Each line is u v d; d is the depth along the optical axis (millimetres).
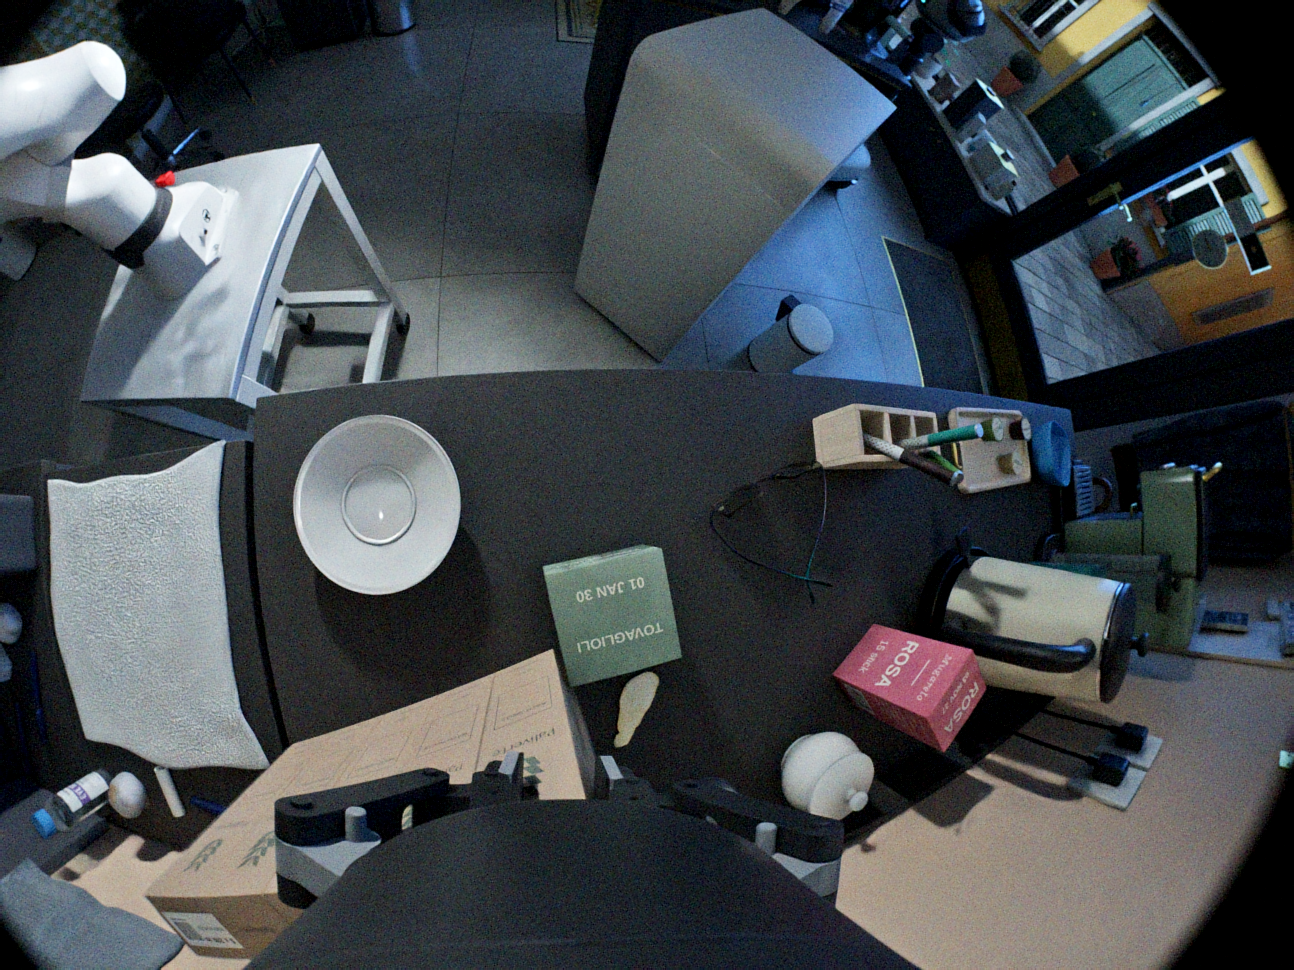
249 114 1060
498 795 84
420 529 296
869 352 1490
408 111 1205
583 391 335
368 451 291
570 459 329
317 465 277
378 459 295
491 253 1233
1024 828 209
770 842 72
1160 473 273
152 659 240
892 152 1680
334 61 1146
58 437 847
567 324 1263
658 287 943
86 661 217
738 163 524
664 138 557
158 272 345
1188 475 227
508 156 1267
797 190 500
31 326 781
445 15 1262
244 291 425
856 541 375
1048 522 465
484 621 309
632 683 321
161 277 355
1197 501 216
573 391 333
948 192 1412
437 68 1237
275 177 436
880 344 1508
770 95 441
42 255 775
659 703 329
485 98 1267
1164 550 266
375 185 1170
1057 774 249
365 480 293
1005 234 1349
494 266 1232
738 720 341
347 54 1159
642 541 335
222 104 1025
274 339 899
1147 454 692
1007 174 1119
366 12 1120
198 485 264
